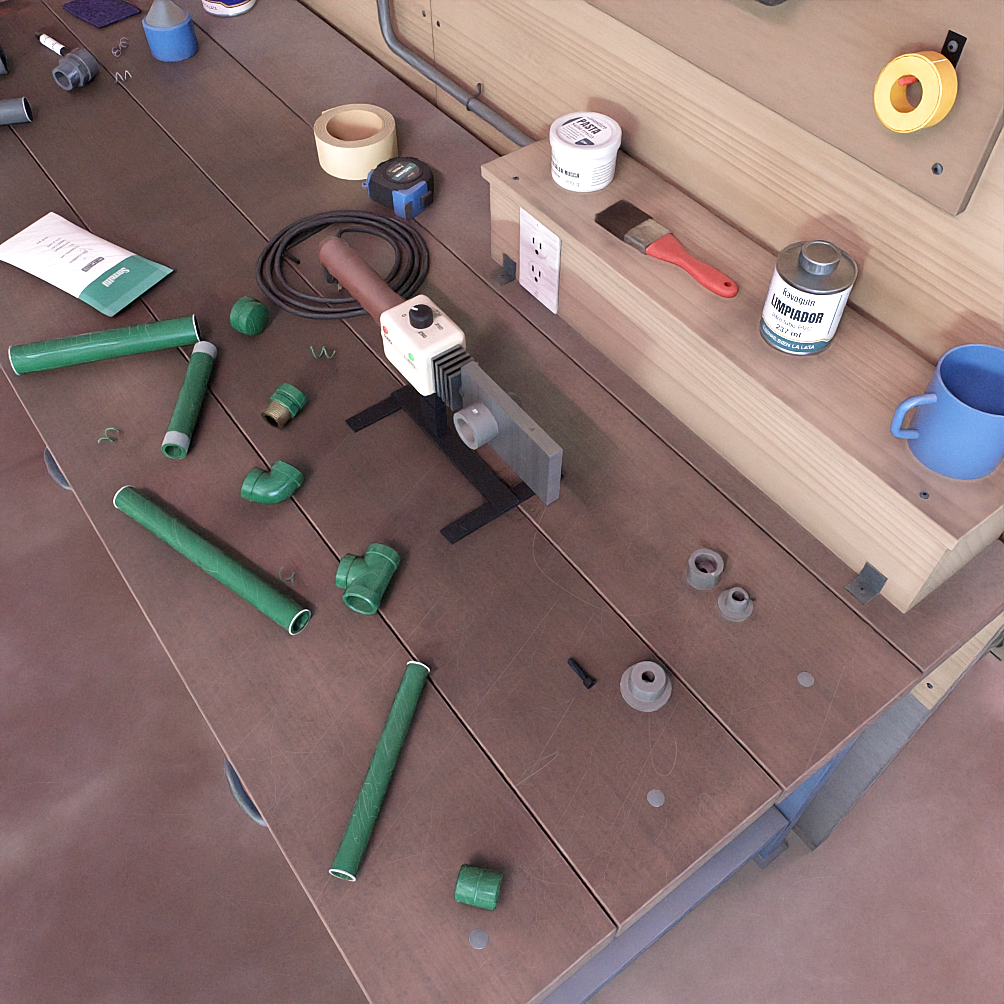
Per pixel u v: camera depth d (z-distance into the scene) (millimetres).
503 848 724
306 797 750
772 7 812
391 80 1424
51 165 1292
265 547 899
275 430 990
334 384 1031
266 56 1471
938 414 746
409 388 1014
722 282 915
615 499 931
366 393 1022
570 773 760
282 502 932
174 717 1733
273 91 1407
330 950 1489
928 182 770
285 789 754
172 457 965
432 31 1309
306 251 1173
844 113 804
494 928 689
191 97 1398
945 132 737
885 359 865
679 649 828
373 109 1286
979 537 826
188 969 1474
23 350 1023
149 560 890
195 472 956
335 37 1507
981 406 801
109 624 1855
